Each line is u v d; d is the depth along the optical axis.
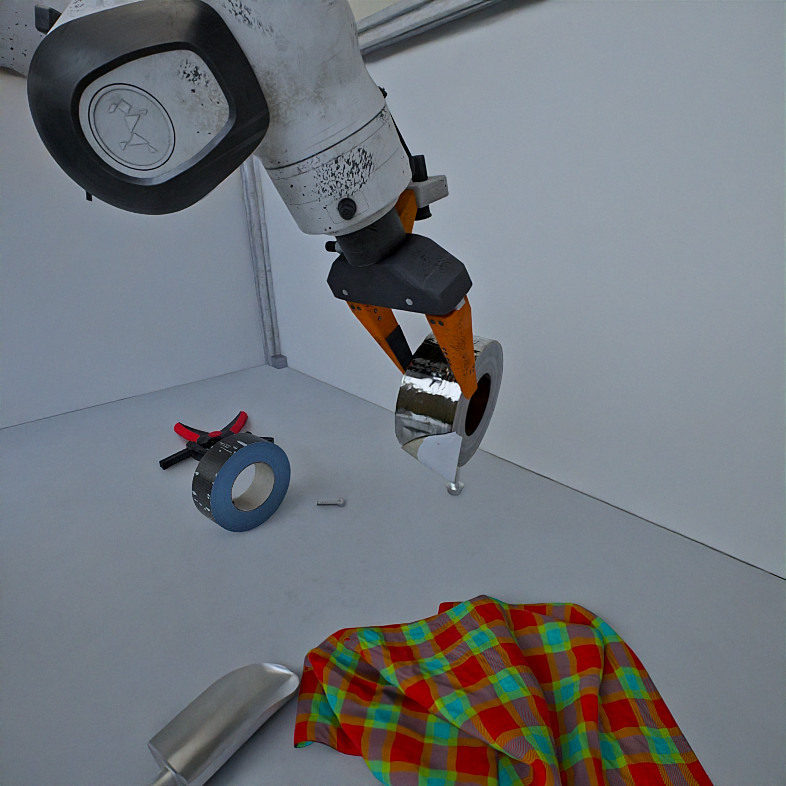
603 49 0.612
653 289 0.644
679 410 0.661
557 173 0.700
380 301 0.365
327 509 0.781
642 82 0.590
